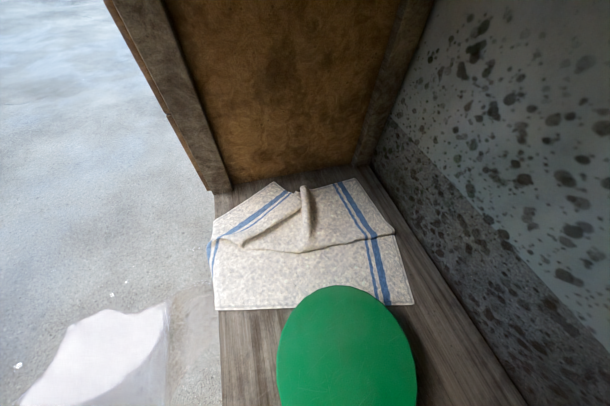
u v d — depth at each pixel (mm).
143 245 682
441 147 464
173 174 874
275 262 502
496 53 333
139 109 1142
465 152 414
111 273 624
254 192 632
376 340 353
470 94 383
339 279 487
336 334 354
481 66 357
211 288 616
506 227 370
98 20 1975
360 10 387
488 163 378
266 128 524
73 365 495
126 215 745
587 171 267
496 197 376
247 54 388
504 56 324
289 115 514
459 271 485
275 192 631
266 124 515
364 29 414
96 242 679
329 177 688
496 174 369
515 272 371
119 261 647
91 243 676
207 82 404
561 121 280
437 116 458
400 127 576
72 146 938
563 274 309
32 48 1524
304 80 458
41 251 650
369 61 468
